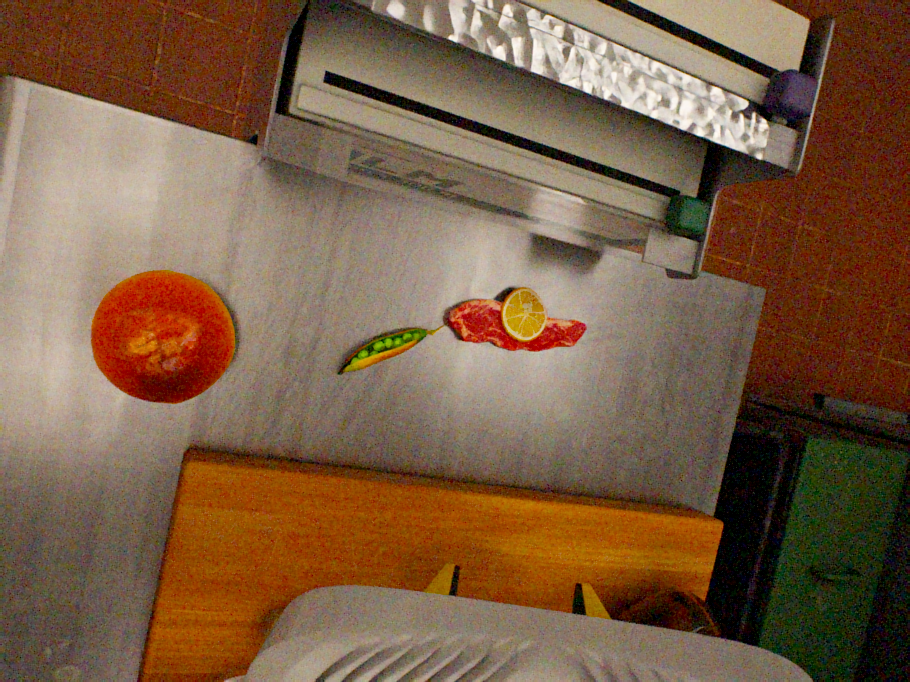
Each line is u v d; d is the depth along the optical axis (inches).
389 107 18.87
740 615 50.18
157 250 20.69
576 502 26.16
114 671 21.84
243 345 22.00
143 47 51.56
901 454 53.38
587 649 4.08
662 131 22.32
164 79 52.39
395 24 18.48
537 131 20.65
